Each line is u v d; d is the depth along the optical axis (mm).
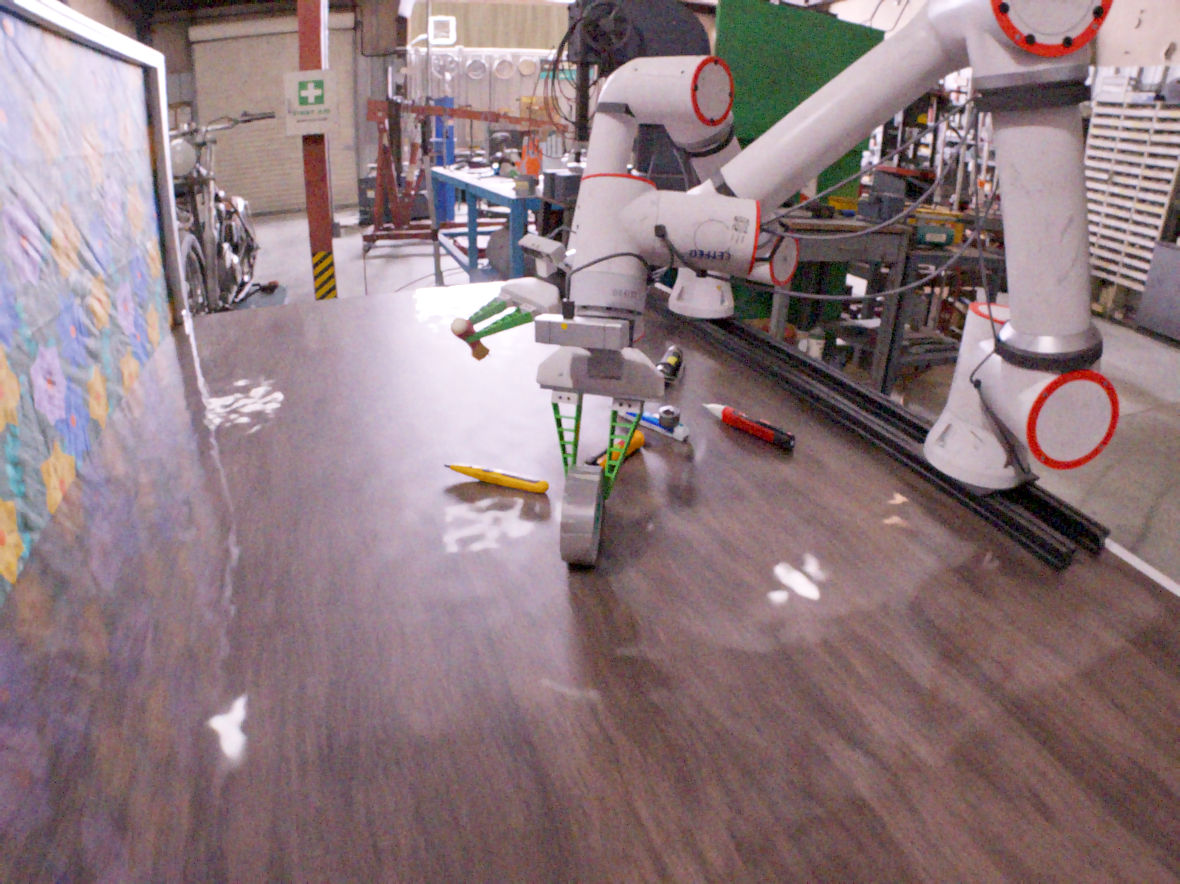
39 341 730
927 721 501
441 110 5988
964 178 3698
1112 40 4958
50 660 506
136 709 475
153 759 433
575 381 702
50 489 729
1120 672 529
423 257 5996
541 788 451
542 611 628
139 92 1179
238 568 661
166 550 679
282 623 591
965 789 435
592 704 526
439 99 6528
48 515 712
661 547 728
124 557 660
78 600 586
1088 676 529
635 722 509
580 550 650
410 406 1054
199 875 355
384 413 1028
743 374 1227
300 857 382
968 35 514
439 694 528
